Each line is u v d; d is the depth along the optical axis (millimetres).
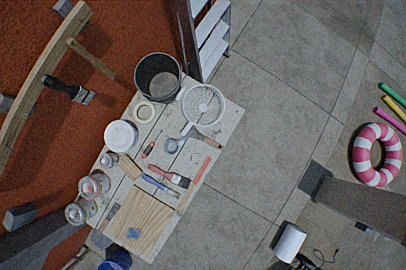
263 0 1827
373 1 1864
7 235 539
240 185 1682
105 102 816
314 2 1838
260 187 1682
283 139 1717
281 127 1725
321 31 1810
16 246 530
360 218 1079
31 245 580
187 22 795
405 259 1620
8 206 510
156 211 884
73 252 1424
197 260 1623
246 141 1712
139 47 821
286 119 1731
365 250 1633
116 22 590
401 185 1691
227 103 945
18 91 388
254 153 1704
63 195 853
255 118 1728
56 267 1188
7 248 497
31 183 586
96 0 459
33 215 605
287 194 1678
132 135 801
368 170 1534
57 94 523
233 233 1647
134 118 935
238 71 1760
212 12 1018
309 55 1784
